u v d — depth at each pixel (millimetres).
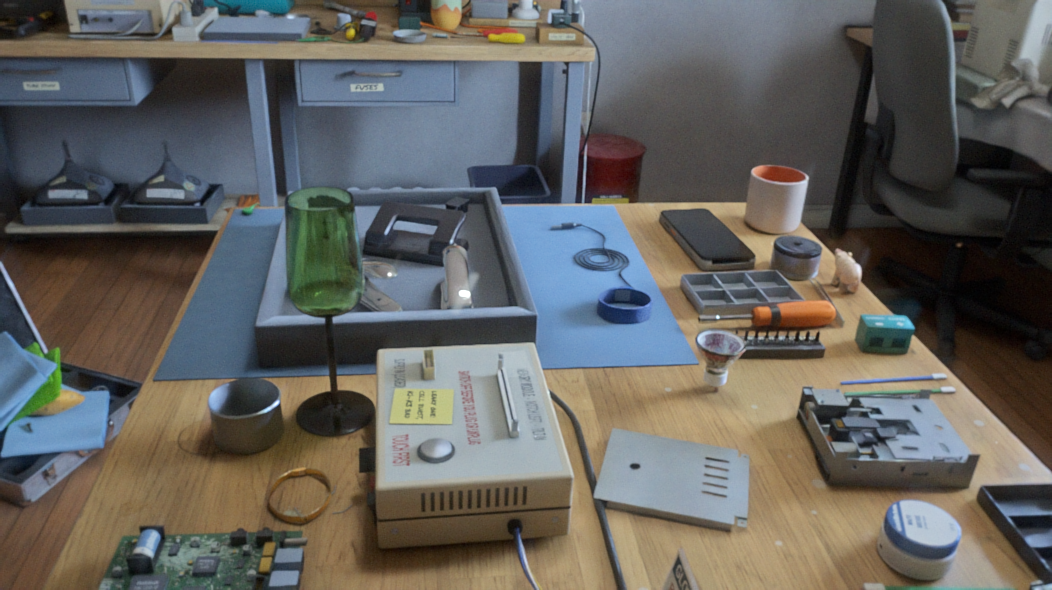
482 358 807
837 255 1112
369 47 2220
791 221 1250
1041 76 2239
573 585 651
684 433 825
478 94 2914
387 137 2946
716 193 3182
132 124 2828
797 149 3138
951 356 2469
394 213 1083
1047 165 1985
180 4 2369
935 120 2119
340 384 877
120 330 2427
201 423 811
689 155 3101
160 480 738
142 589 607
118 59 2196
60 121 2797
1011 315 2490
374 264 935
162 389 858
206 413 825
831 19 2932
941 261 3051
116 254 2857
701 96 3005
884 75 2299
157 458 763
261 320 882
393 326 895
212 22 2363
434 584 646
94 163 2872
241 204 2848
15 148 2820
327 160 2959
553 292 1070
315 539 683
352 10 2542
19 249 2864
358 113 2897
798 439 823
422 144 2971
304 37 2268
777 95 3035
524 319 914
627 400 871
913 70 2133
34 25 2174
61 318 2474
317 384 876
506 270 1015
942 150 2141
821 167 3182
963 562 686
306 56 2212
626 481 747
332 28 2386
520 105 2947
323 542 681
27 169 2856
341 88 2294
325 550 673
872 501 748
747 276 1099
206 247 2930
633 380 904
